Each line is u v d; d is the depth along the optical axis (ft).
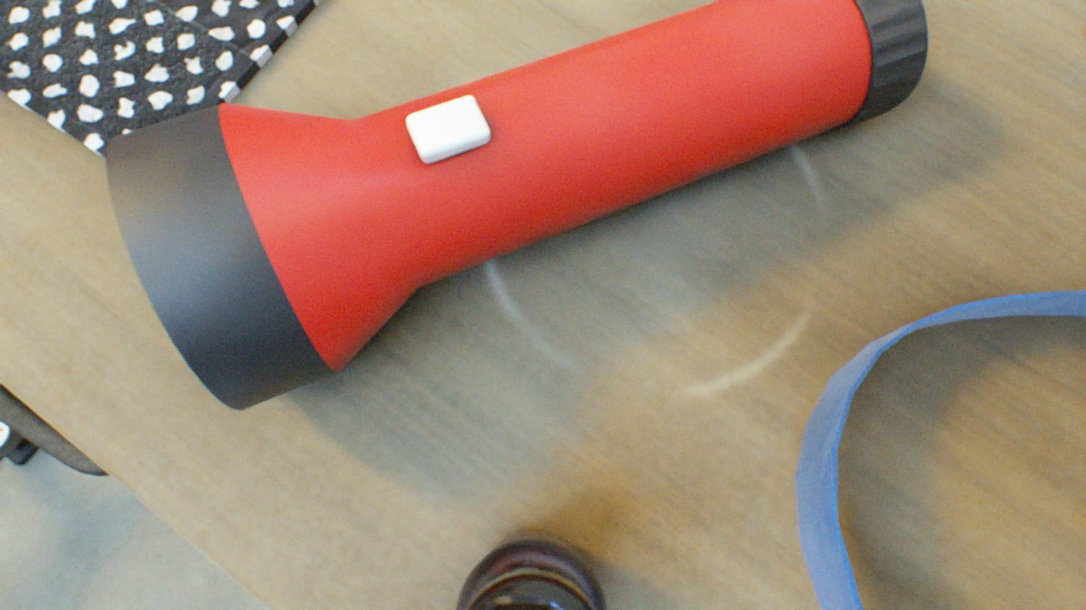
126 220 0.423
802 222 0.674
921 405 0.622
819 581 0.492
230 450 0.594
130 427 0.598
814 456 0.523
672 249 0.661
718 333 0.637
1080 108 0.722
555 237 0.662
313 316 0.465
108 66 0.689
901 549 0.585
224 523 0.576
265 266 0.438
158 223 0.425
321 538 0.575
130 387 0.608
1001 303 0.590
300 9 0.716
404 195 0.493
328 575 0.566
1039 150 0.705
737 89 0.552
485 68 0.717
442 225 0.508
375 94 0.704
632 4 0.746
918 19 0.586
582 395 0.617
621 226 0.667
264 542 0.573
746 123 0.567
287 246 0.445
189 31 0.704
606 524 0.584
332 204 0.467
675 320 0.640
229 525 0.576
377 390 0.613
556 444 0.603
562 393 0.617
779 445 0.608
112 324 0.624
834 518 0.465
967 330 0.645
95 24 0.704
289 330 0.459
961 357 0.637
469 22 0.733
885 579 0.577
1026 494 0.601
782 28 0.563
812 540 0.496
